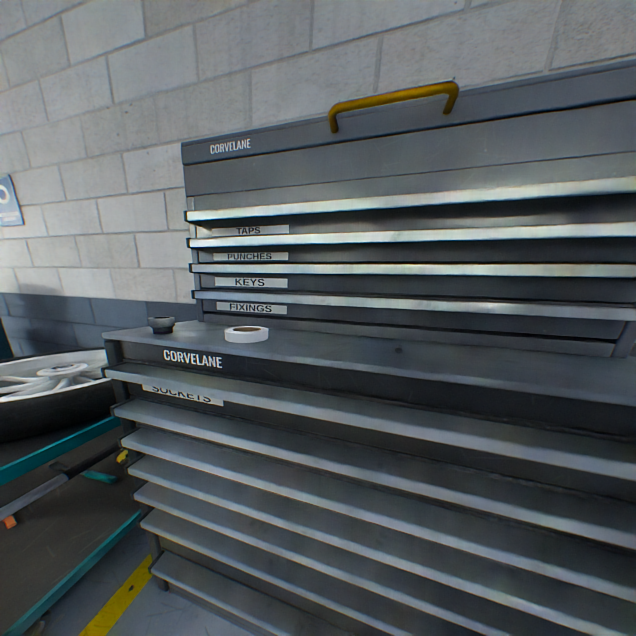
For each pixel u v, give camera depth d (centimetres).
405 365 21.4
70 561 51.6
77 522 60.2
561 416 18.3
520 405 18.9
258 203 33.6
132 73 74.1
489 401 19.5
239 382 26.2
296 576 30.5
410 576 25.9
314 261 33.3
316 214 31.4
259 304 37.7
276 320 37.8
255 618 34.6
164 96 73.1
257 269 33.0
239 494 29.8
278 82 63.0
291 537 29.6
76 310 113.9
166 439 32.4
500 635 21.9
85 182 91.3
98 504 65.3
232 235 35.9
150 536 42.4
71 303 113.6
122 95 77.1
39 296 119.7
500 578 21.8
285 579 30.1
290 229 33.0
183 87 71.0
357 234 27.9
